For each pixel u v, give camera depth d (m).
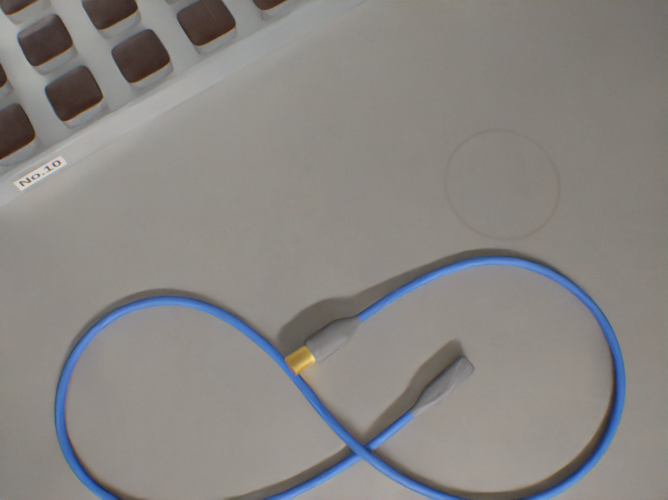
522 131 0.447
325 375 0.408
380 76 0.458
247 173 0.441
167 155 0.445
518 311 0.416
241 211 0.435
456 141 0.445
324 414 0.395
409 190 0.437
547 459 0.393
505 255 0.425
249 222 0.433
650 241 0.426
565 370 0.406
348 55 0.462
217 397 0.405
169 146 0.447
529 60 0.460
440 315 0.416
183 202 0.437
